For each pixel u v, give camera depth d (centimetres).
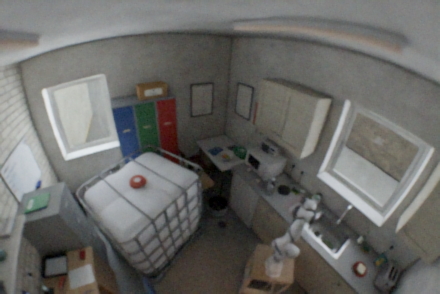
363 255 132.1
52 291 91.1
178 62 250.1
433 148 76.5
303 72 179.9
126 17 79.7
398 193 120.1
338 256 136.6
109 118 254.4
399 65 83.8
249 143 309.6
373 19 33.7
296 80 192.2
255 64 243.7
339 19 49.6
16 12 18.6
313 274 157.8
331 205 187.1
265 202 214.7
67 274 112.4
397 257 106.6
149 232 146.6
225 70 298.3
